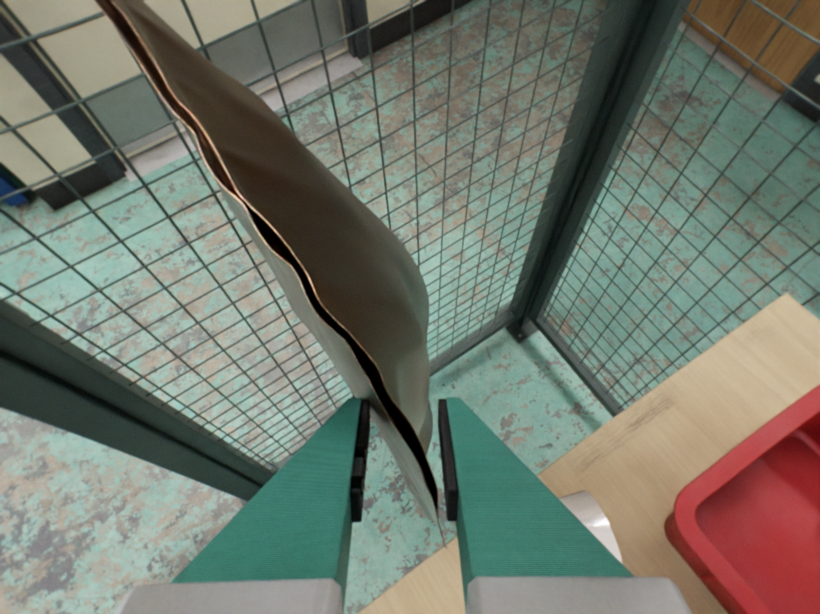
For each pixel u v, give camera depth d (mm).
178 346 1738
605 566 92
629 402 1633
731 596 526
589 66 858
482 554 94
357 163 2011
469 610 85
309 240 192
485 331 1615
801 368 733
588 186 1082
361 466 118
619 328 1728
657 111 2069
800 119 2030
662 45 796
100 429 768
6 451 1623
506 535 97
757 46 2047
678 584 636
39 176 1832
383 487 1552
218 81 207
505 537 97
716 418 709
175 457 976
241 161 179
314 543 96
